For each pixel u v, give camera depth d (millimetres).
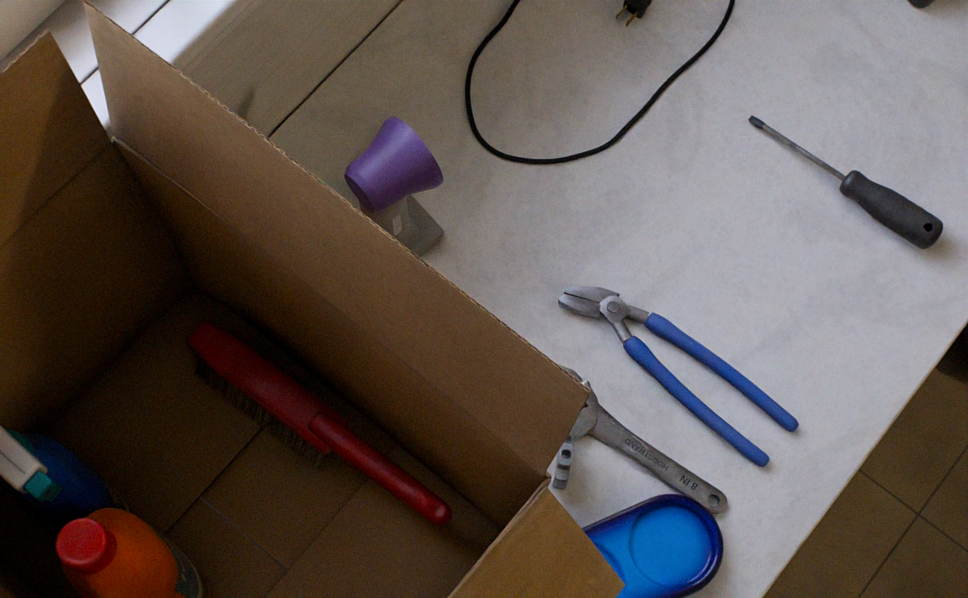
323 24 1279
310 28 1262
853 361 1272
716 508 1217
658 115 1351
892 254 1308
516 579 923
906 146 1346
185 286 1262
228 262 1082
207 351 1190
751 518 1222
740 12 1391
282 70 1270
